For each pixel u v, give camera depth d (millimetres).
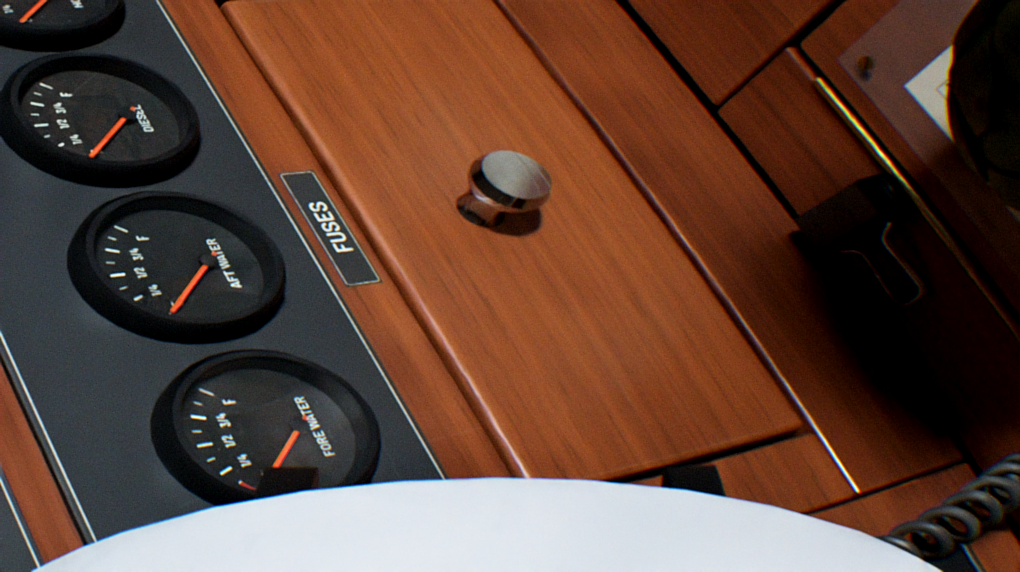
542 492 88
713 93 539
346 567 80
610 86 535
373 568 79
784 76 507
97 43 480
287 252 435
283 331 414
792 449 429
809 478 422
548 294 452
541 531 81
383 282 440
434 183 475
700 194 505
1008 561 415
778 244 496
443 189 474
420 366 420
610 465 409
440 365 422
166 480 370
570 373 431
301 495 94
